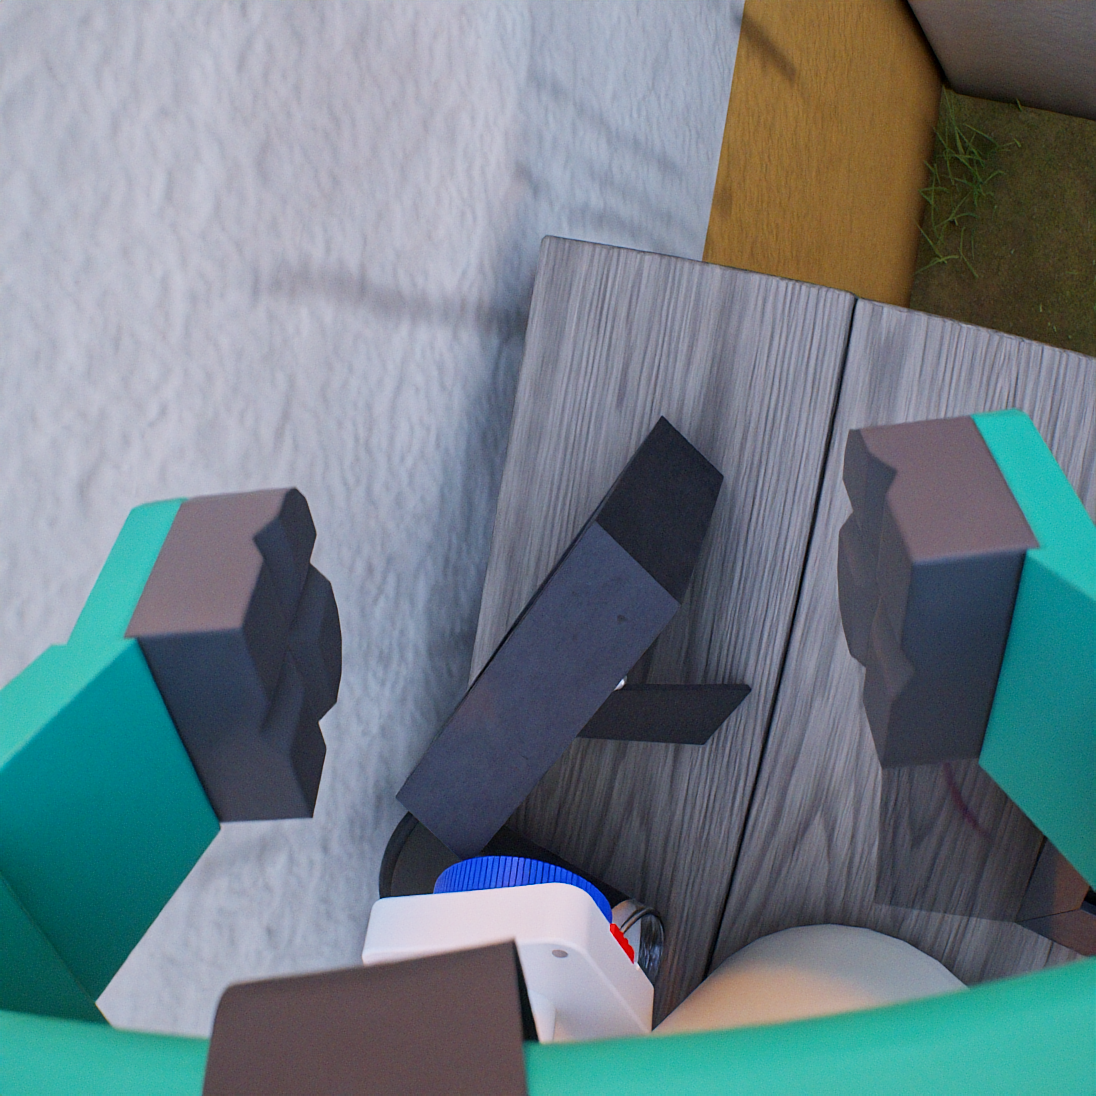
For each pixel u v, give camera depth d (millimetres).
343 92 378
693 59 601
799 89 751
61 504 316
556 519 461
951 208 1131
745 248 727
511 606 479
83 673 59
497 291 494
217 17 318
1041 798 62
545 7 469
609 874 450
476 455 511
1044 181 1057
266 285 372
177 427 352
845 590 78
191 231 336
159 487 351
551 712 319
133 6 289
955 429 68
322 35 361
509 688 321
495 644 485
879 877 373
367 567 461
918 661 63
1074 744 58
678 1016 335
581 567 301
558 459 460
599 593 302
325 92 371
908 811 366
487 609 487
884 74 924
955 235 1130
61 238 292
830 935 361
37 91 269
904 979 329
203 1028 428
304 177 374
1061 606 55
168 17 302
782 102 728
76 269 300
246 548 68
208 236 343
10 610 306
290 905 465
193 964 415
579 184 531
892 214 1034
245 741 67
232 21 324
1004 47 912
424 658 513
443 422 483
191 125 323
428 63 413
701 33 602
